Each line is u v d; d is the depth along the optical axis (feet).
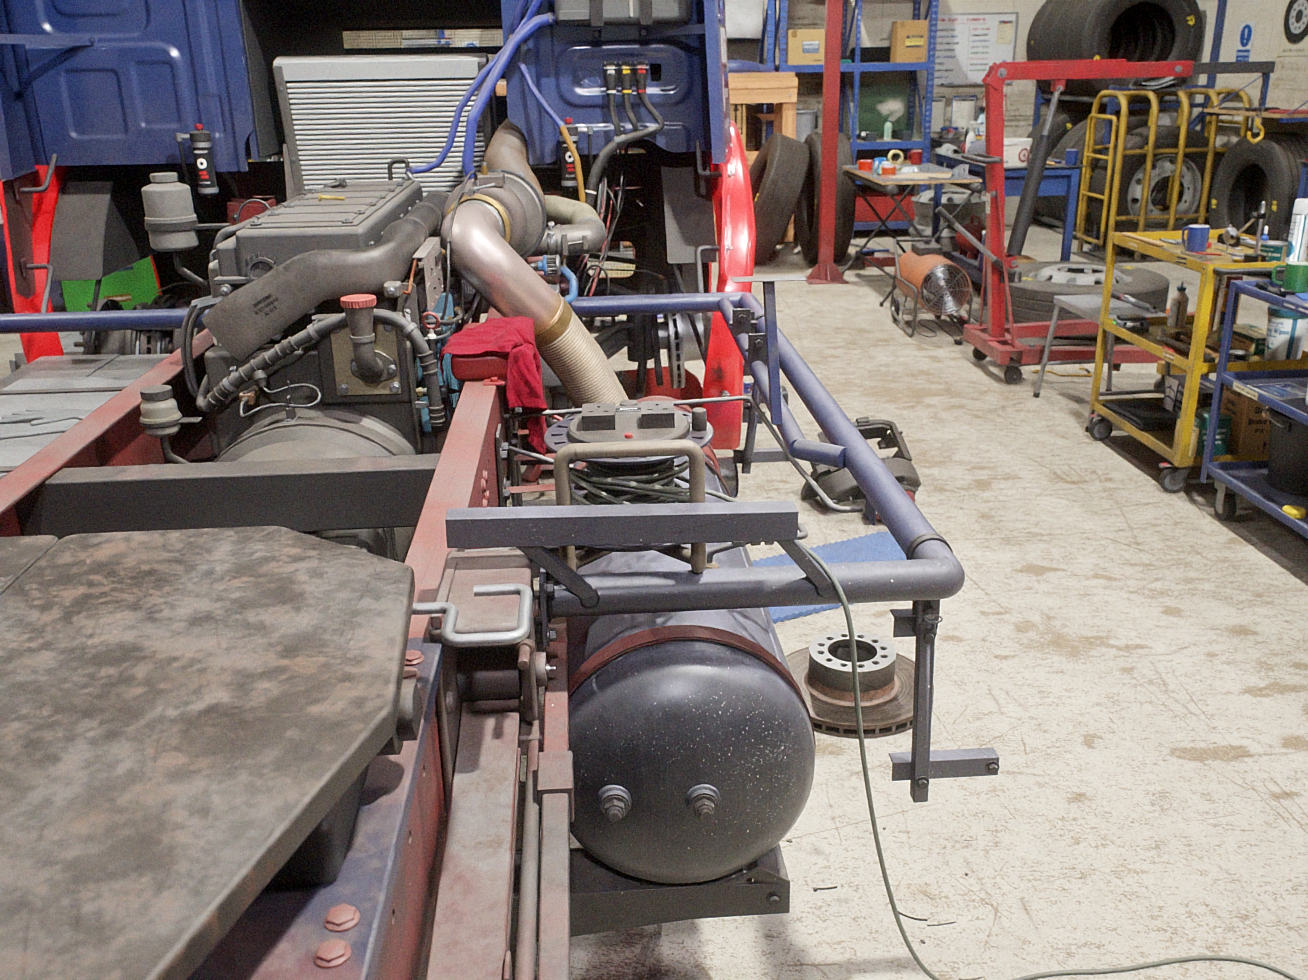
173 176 9.338
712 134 11.680
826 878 7.885
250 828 2.769
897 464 13.947
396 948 3.645
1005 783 8.873
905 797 8.727
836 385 19.618
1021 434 16.935
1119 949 7.224
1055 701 9.977
